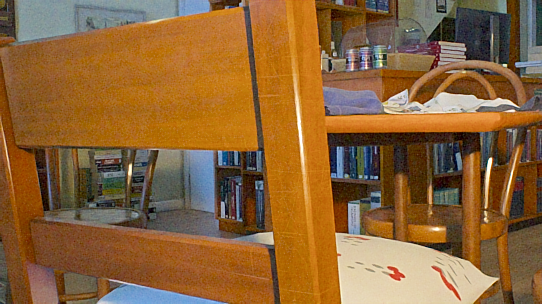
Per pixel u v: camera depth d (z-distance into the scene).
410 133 1.134
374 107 1.116
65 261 0.589
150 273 0.522
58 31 4.462
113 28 0.493
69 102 0.539
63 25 4.485
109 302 0.671
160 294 0.646
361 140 1.127
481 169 3.549
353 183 3.363
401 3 5.440
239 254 0.460
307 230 0.405
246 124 0.432
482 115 0.841
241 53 0.422
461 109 1.325
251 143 0.432
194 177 5.067
